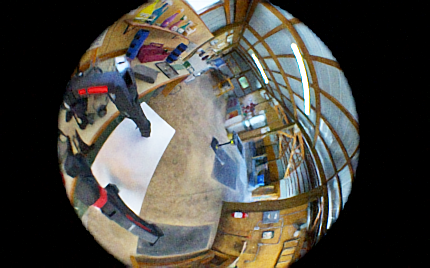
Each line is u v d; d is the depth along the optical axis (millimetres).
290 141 5334
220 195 2202
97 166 173
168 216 957
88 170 61
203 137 2355
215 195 2037
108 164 238
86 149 67
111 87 92
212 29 793
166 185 1187
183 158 1645
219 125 3391
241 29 960
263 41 809
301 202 797
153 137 526
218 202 2036
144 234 112
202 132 2382
